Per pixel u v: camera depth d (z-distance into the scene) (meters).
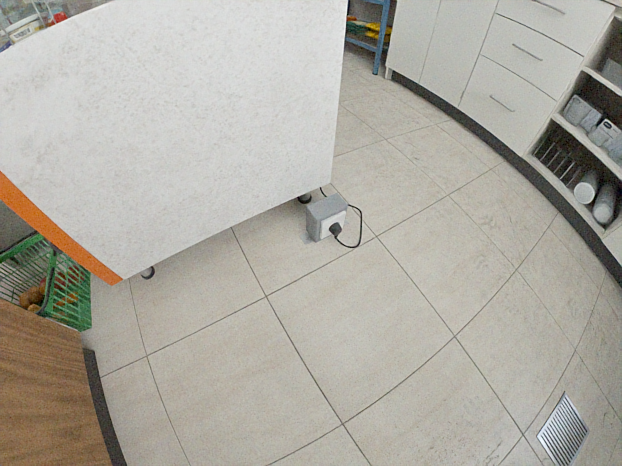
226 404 0.539
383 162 1.019
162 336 0.621
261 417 0.527
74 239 0.416
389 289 0.719
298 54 0.412
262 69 0.403
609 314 0.629
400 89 1.449
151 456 0.439
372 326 0.660
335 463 0.468
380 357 0.614
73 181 0.338
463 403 0.534
